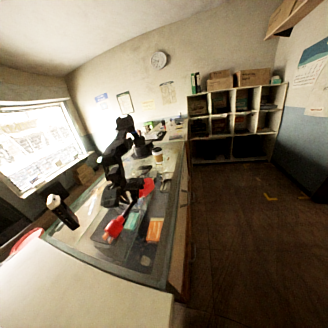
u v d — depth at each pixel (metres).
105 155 0.320
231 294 0.645
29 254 0.299
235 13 1.222
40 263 0.271
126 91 2.150
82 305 0.188
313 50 0.945
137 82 2.035
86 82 2.201
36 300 0.207
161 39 1.581
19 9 0.898
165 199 0.906
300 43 1.040
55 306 0.193
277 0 1.122
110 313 0.175
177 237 0.372
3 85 1.221
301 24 1.036
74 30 1.132
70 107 2.469
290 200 1.147
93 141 3.044
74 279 0.231
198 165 2.291
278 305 0.565
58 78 2.105
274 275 0.668
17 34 1.049
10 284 0.243
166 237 0.314
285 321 0.529
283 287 0.613
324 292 0.585
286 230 0.899
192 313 0.605
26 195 1.435
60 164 2.259
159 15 1.237
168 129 1.596
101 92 2.268
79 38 1.277
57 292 0.211
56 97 1.919
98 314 0.175
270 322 0.530
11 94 1.278
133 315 0.169
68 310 0.185
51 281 0.230
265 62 1.428
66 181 2.344
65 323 0.174
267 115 1.774
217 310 0.595
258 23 1.224
